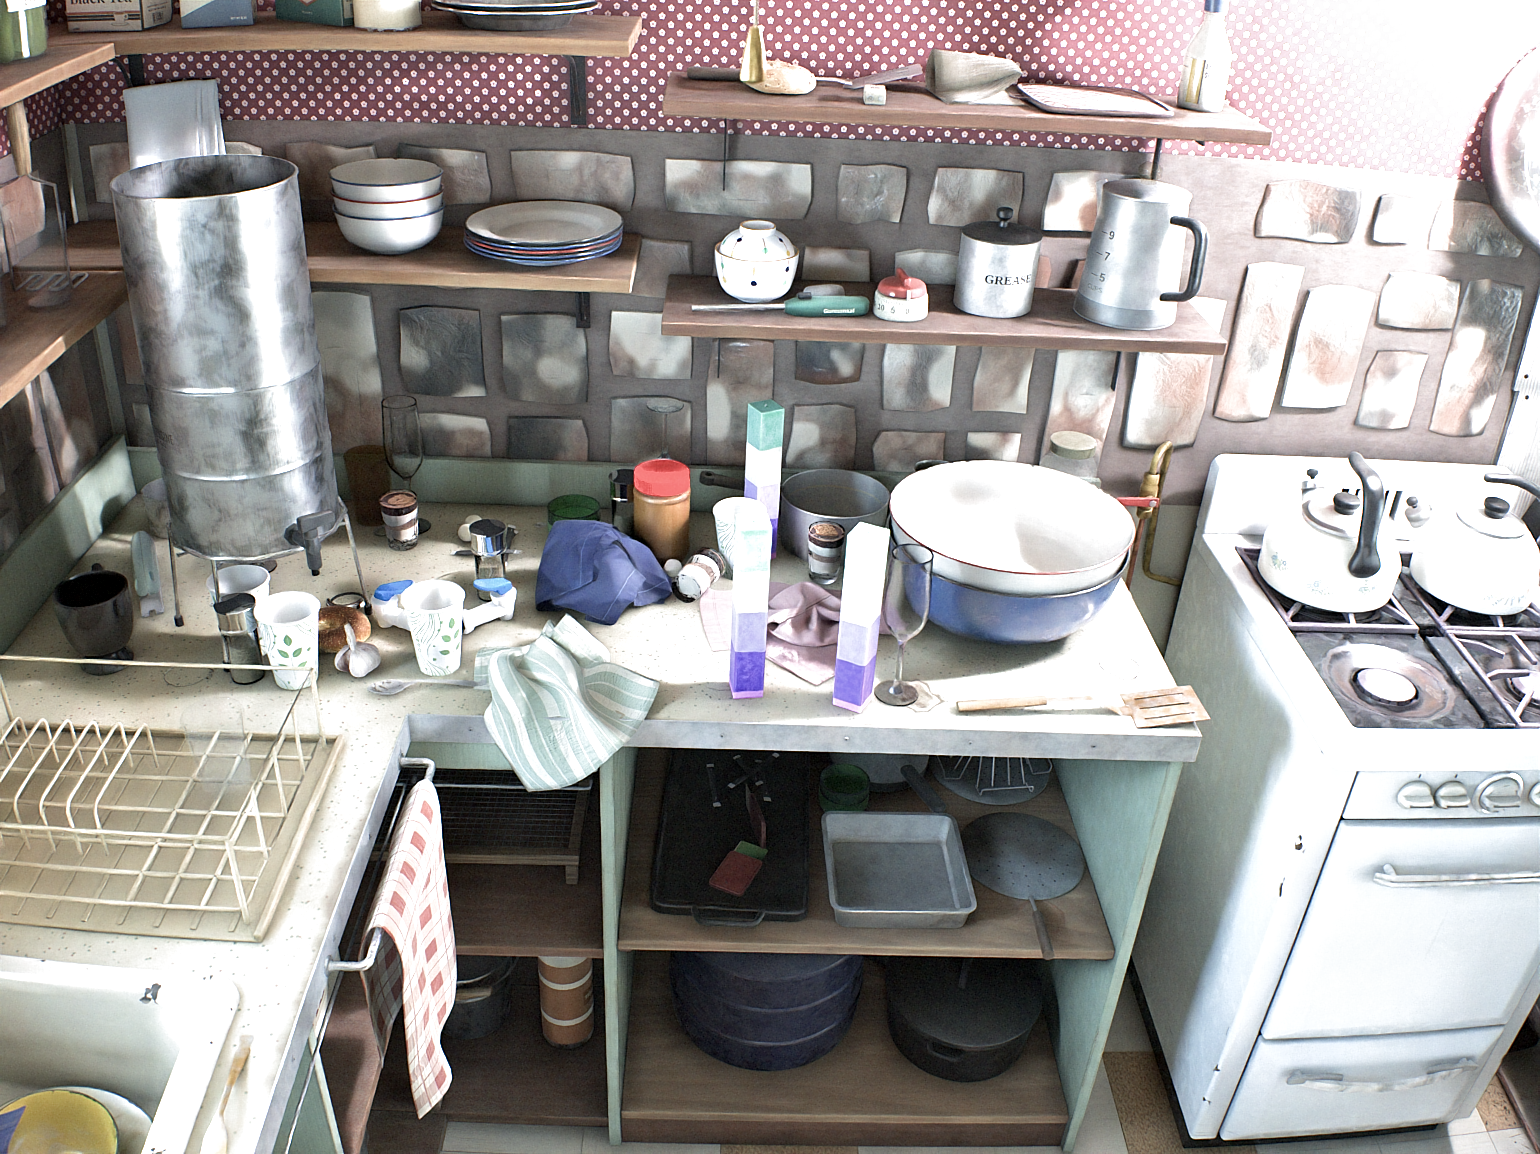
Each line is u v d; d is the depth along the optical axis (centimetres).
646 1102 208.0
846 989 212.0
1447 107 182.6
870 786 217.1
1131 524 180.1
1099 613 178.1
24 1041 123.0
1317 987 182.5
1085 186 187.8
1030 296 182.9
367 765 153.0
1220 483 205.5
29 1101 117.9
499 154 185.4
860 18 177.0
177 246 141.9
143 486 209.2
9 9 137.2
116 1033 122.1
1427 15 175.8
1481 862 172.0
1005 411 206.0
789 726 163.4
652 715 163.8
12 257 169.5
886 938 189.3
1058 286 196.3
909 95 170.3
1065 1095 211.9
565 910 193.4
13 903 129.3
